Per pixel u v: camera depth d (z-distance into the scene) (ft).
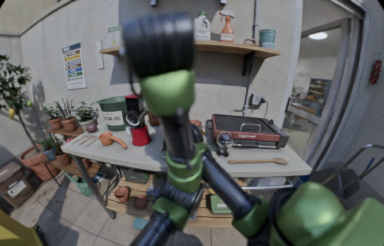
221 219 2.550
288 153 1.753
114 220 2.816
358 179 1.444
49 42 2.345
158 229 0.638
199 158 0.772
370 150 2.121
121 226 2.697
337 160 3.302
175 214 0.735
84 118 2.930
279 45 2.166
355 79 2.131
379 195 1.495
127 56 0.311
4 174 1.744
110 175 4.477
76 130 3.224
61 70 2.759
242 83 2.647
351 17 1.716
